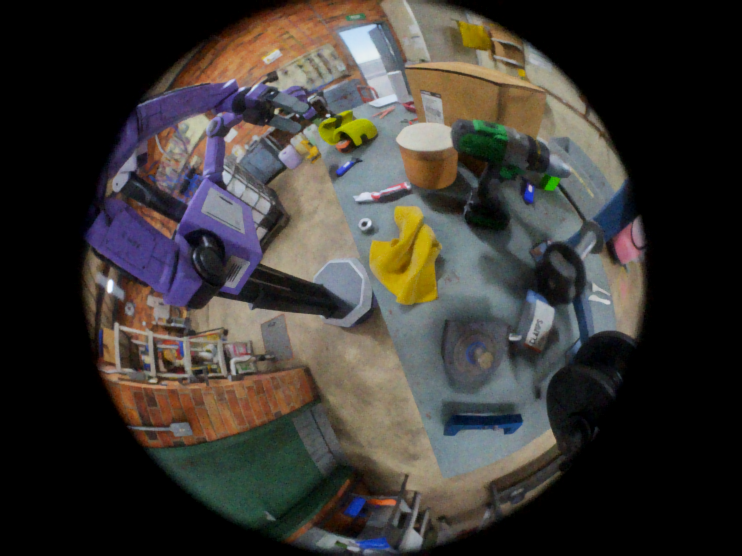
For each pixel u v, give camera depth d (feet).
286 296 2.212
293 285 2.611
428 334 0.944
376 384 3.450
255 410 2.054
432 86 0.633
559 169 0.247
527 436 0.325
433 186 1.151
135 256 0.177
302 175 7.171
